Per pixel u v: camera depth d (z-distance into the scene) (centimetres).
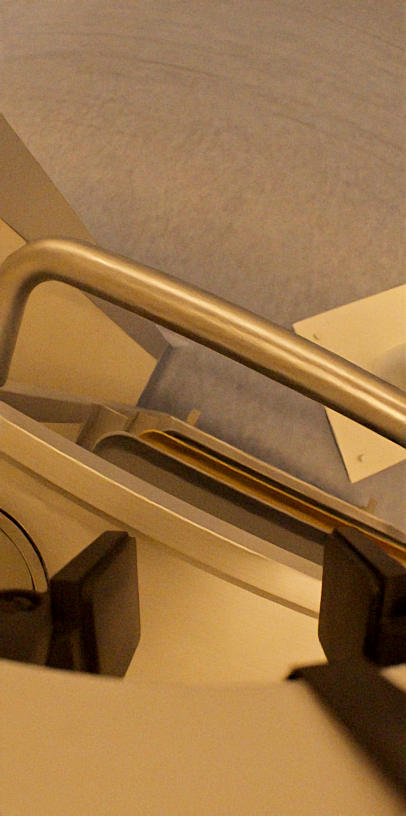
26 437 15.0
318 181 108.5
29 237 31.3
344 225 107.3
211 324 16.8
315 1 111.8
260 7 113.7
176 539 14.4
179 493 39.3
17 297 19.3
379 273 105.8
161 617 15.5
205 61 114.0
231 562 14.2
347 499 104.2
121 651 8.0
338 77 109.3
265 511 38.3
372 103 107.8
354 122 108.1
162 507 14.5
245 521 38.6
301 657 14.8
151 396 108.8
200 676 15.2
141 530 14.5
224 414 108.2
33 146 118.0
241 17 114.1
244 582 14.2
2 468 16.3
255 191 110.1
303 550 37.9
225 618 15.2
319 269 107.5
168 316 17.2
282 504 55.9
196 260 110.7
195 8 116.2
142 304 17.3
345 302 106.5
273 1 113.4
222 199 110.8
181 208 111.8
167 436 56.2
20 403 24.7
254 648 15.1
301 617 15.0
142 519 14.5
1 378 21.4
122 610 8.4
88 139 116.0
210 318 16.7
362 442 103.3
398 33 107.7
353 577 7.2
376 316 104.2
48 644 5.4
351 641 6.8
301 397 106.6
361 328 104.5
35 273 18.3
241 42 113.3
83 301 47.7
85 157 115.7
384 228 106.1
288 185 109.3
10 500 16.3
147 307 17.3
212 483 38.8
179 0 117.3
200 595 15.4
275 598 15.0
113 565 8.0
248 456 91.9
